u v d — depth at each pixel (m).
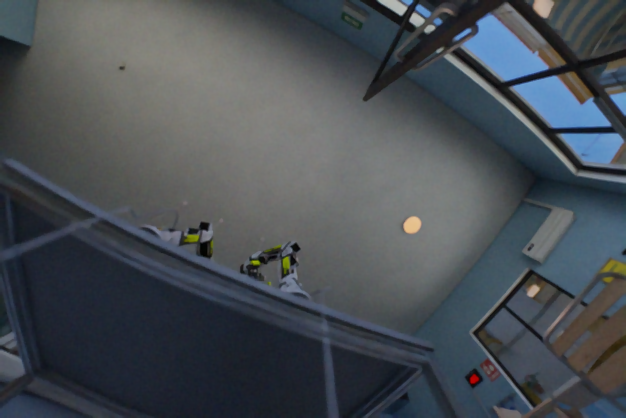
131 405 0.639
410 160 3.056
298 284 0.654
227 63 2.650
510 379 2.305
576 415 0.786
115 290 0.454
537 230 2.697
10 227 0.388
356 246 3.507
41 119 2.804
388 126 2.907
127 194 3.220
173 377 0.560
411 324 4.104
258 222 3.369
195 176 3.131
